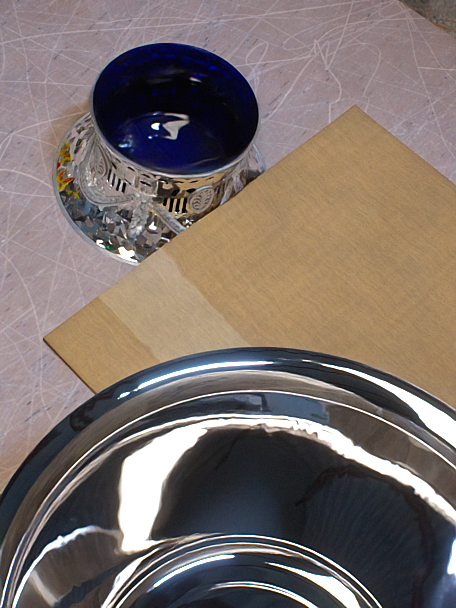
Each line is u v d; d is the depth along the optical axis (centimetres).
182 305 77.3
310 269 80.3
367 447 65.5
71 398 73.8
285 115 87.1
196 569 69.7
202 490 67.6
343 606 69.9
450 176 86.6
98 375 74.4
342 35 91.8
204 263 78.3
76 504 61.4
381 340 78.5
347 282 80.4
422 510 65.7
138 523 66.5
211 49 89.1
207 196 77.7
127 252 79.0
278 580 70.1
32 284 77.3
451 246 83.2
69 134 83.1
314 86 88.9
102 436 61.1
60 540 61.1
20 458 71.5
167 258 78.0
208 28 90.1
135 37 88.6
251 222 79.8
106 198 78.7
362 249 81.9
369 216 83.4
